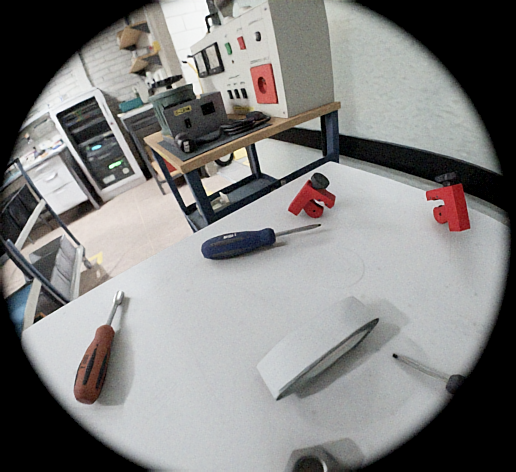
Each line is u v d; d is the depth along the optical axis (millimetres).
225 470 131
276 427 148
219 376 186
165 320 244
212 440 148
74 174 2239
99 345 209
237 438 147
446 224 252
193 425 159
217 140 472
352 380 160
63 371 215
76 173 2266
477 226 236
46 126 2295
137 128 1972
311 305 218
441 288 195
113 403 181
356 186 359
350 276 233
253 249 288
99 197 2897
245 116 616
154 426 162
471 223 242
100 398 186
